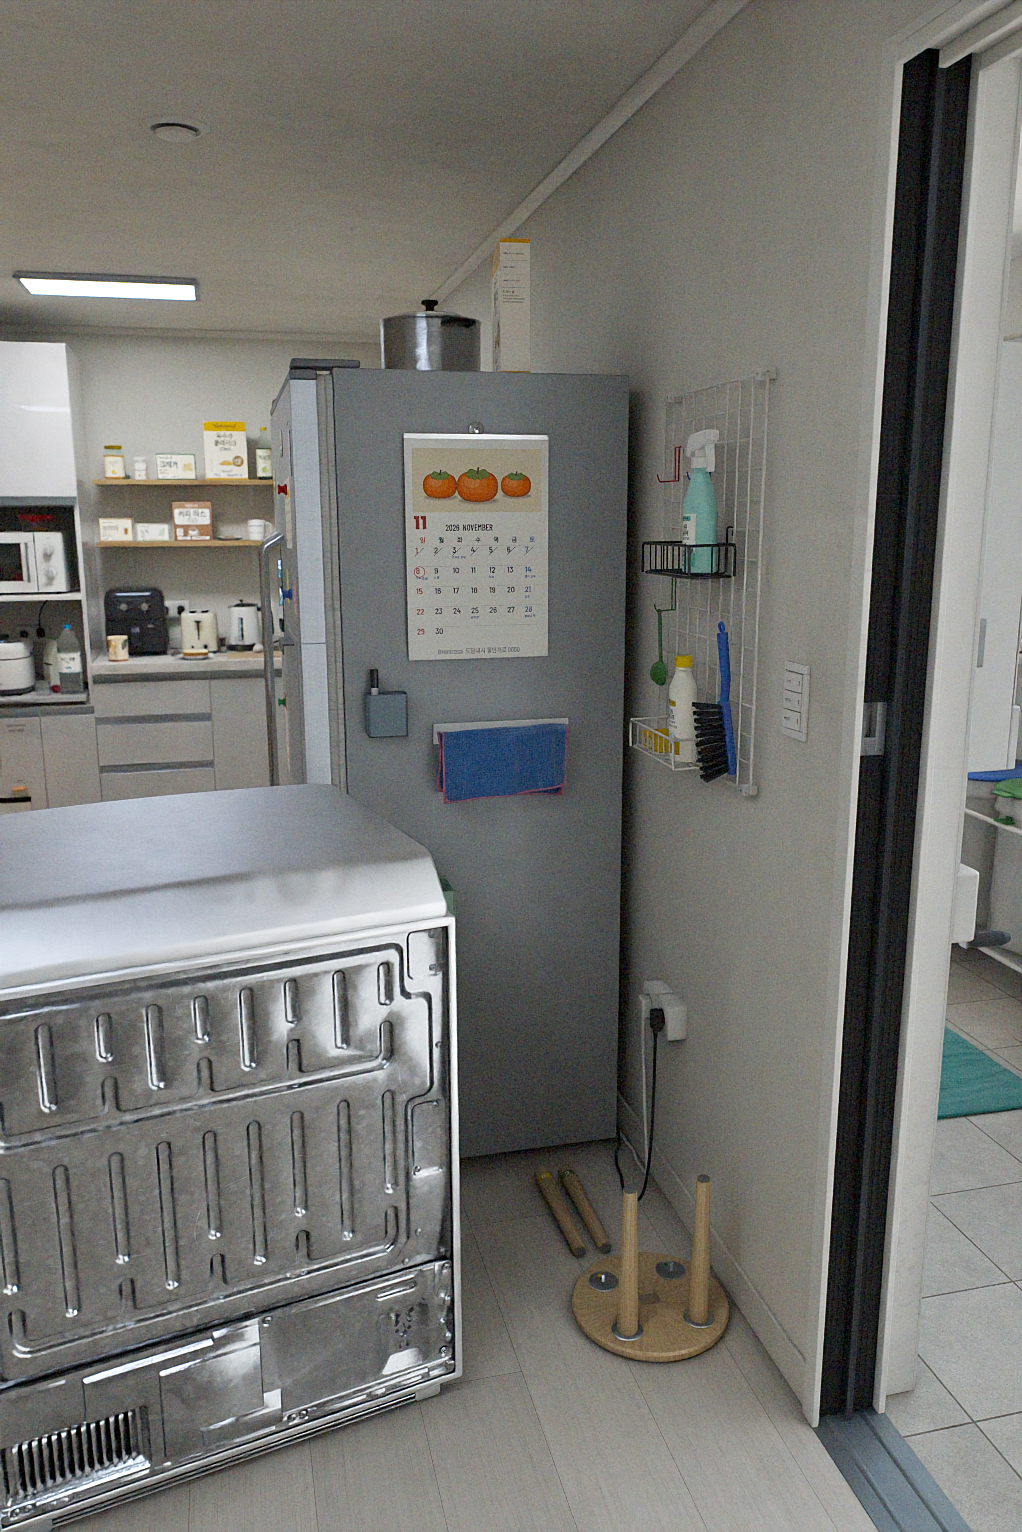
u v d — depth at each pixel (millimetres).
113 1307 1699
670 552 2301
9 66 2236
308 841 1898
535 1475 1837
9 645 5041
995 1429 1925
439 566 2374
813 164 1732
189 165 2873
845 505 1697
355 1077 1802
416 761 2462
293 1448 1892
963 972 3840
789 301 1827
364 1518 1759
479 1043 2635
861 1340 1937
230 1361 1787
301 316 5061
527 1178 2658
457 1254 1941
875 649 1674
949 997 3642
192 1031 1671
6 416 4789
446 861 2525
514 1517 1760
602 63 2232
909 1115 1888
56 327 5266
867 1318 1931
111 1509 1777
